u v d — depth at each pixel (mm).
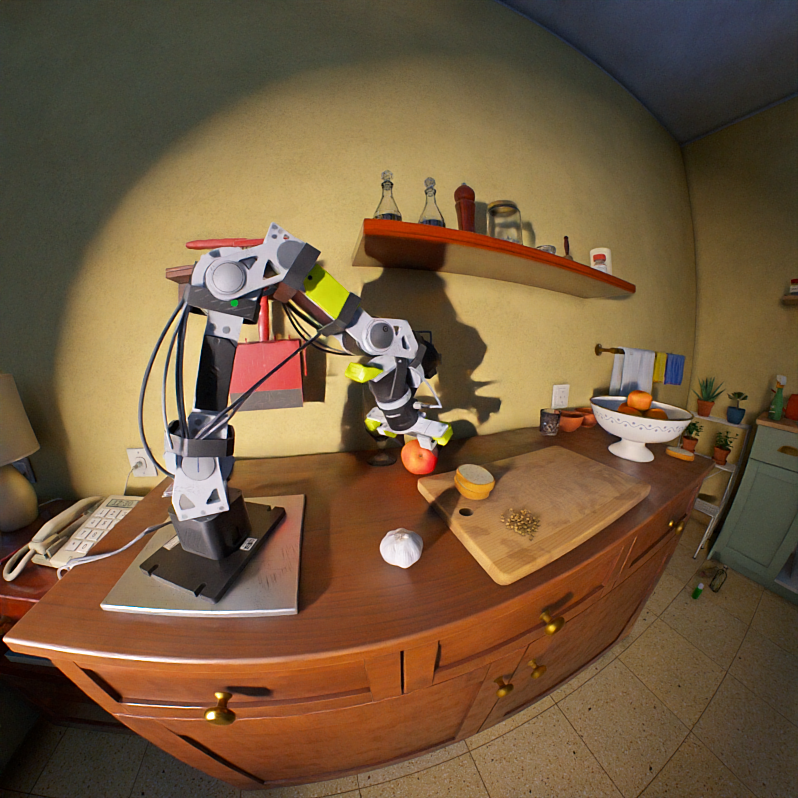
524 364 749
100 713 226
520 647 287
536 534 288
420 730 313
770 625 394
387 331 345
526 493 386
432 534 335
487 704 338
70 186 296
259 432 579
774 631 367
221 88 356
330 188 508
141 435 173
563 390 803
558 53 549
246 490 432
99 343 415
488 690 310
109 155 314
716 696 307
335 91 439
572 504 339
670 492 342
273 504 381
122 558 216
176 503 216
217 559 239
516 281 667
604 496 345
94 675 120
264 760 227
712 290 998
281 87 399
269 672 171
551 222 687
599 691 483
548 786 274
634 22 362
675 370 957
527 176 633
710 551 872
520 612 266
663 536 401
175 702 155
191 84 327
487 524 321
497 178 610
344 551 302
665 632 590
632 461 485
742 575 652
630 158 750
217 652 147
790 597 423
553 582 231
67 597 137
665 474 404
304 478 493
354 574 264
